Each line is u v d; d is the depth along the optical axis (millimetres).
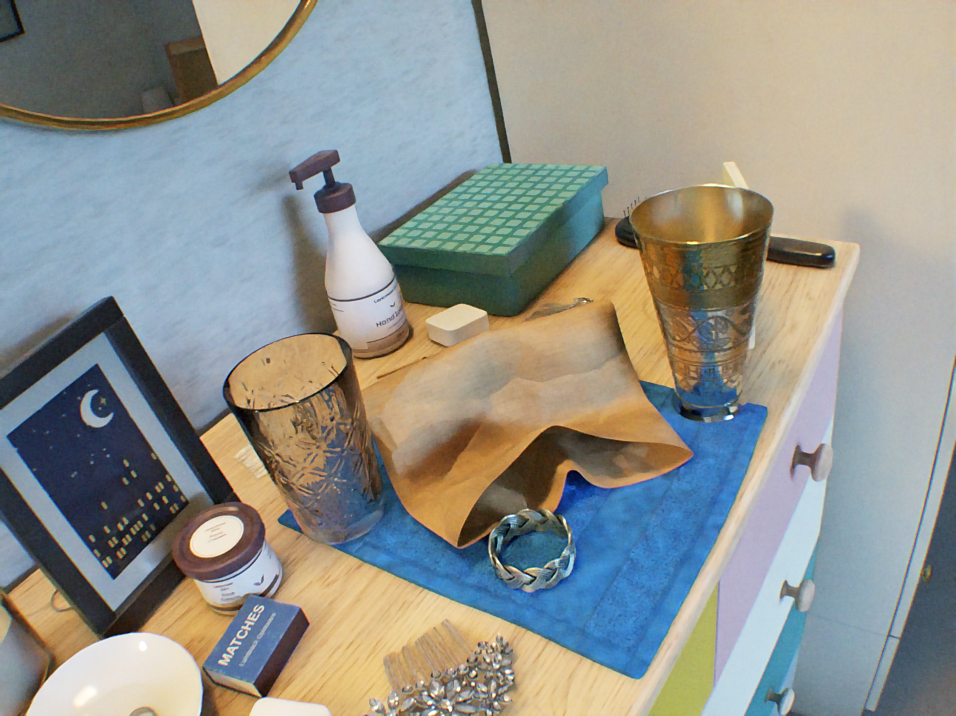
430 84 812
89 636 444
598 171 776
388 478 522
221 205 622
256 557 438
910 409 788
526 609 403
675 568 406
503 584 422
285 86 653
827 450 593
